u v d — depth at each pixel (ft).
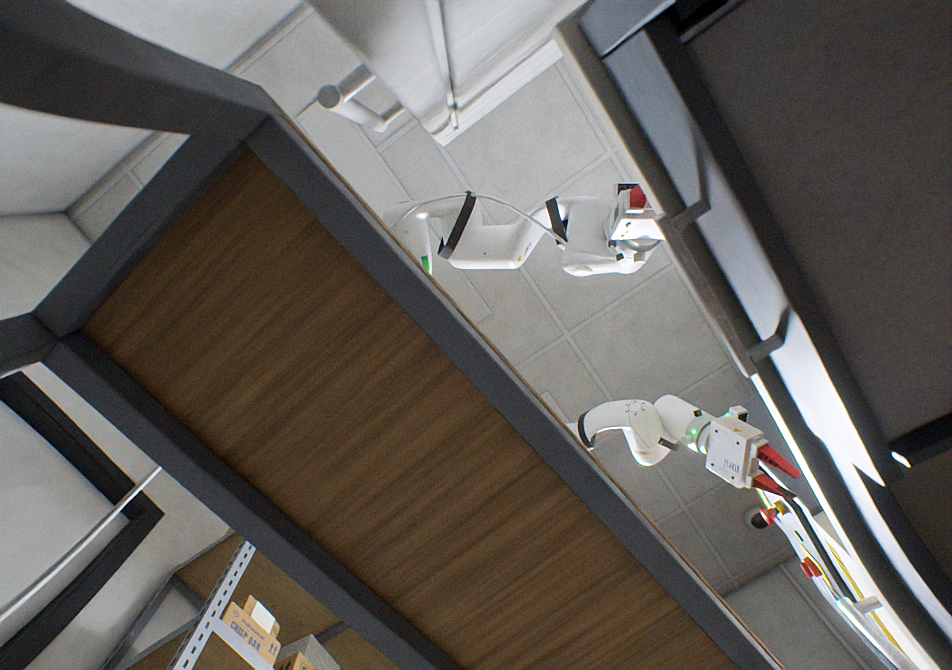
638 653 2.357
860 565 2.142
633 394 9.169
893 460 1.483
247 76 7.635
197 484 1.945
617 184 2.945
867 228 1.340
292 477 2.074
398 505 2.117
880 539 1.929
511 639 2.324
